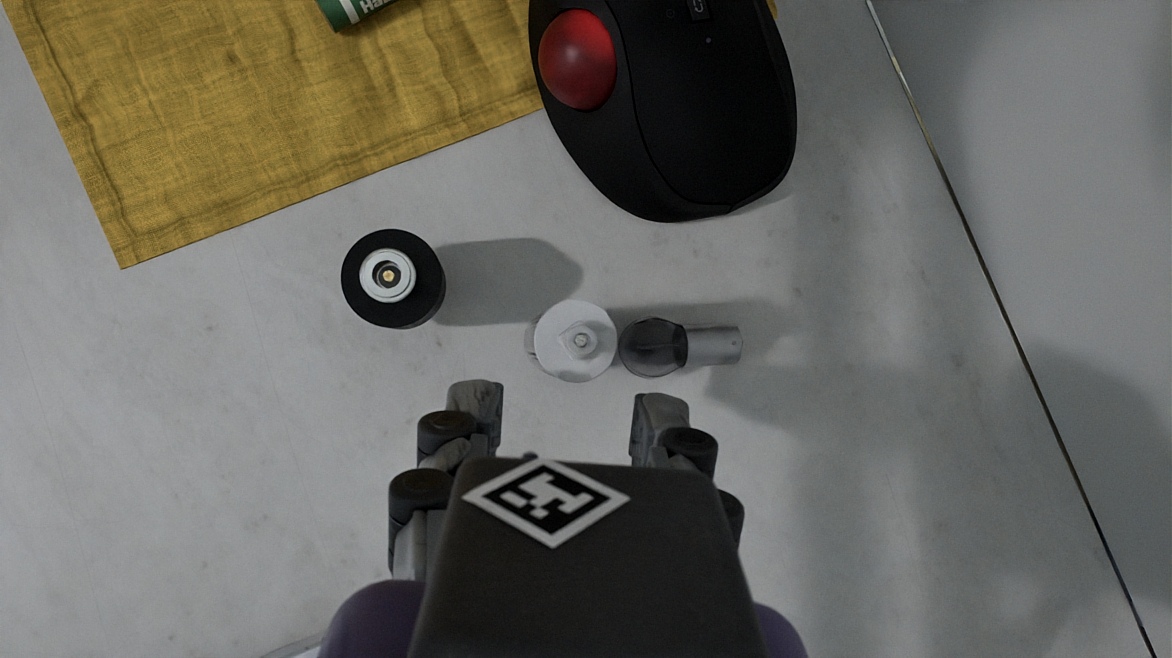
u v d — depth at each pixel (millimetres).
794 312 311
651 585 76
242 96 282
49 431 274
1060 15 237
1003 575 322
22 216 273
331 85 287
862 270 315
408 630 97
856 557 313
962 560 319
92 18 276
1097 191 252
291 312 285
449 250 293
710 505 91
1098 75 233
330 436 286
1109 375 283
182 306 280
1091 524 327
